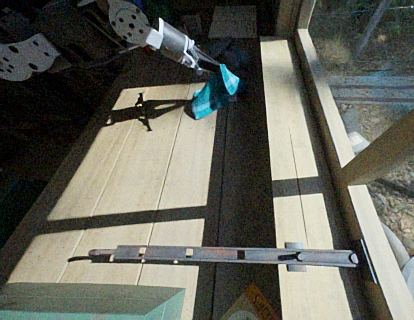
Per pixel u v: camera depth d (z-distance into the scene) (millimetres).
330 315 182
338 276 197
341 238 220
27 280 305
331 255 199
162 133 459
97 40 292
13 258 323
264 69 401
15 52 280
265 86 370
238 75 575
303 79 385
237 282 289
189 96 529
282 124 315
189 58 338
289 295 190
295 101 344
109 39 307
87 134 466
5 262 320
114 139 454
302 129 307
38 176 1362
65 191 384
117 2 254
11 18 537
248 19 767
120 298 220
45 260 318
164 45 319
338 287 193
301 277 198
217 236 328
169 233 332
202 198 365
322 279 196
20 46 275
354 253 197
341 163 244
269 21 872
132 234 333
